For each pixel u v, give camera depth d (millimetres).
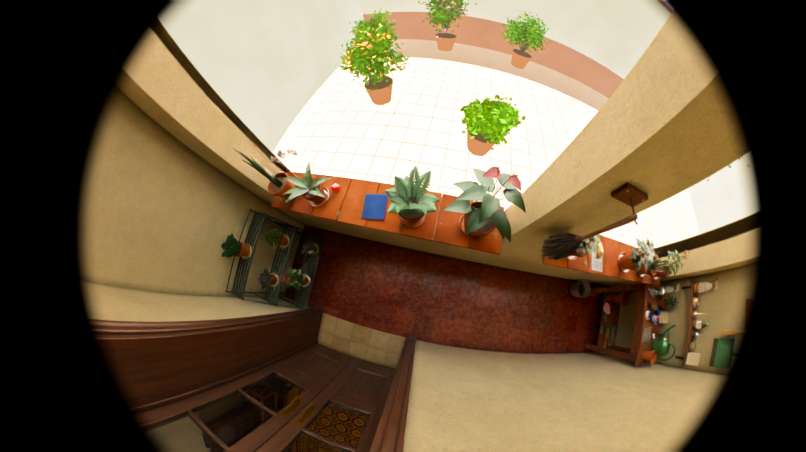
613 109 275
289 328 1218
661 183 251
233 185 993
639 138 213
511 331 1697
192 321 473
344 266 1913
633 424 244
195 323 483
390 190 882
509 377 1014
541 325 1695
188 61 295
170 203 525
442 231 1080
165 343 271
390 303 1807
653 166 231
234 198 1029
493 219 786
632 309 1317
